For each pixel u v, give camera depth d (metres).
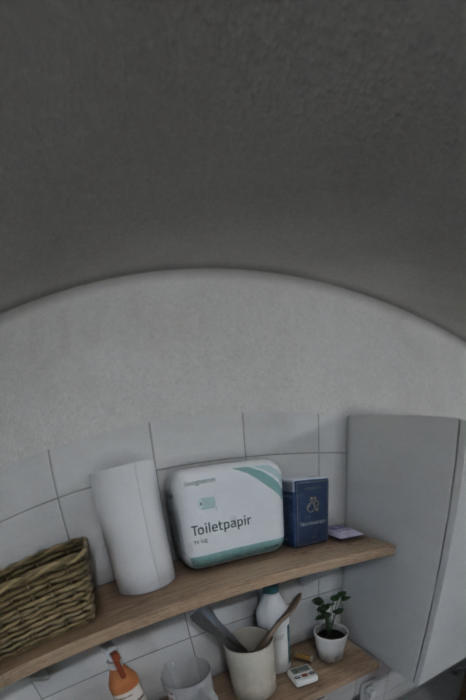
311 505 0.633
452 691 1.658
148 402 0.431
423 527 0.646
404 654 0.870
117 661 0.601
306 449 0.664
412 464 0.588
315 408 0.606
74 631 0.450
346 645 0.995
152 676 0.787
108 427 0.422
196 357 0.412
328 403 0.611
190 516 0.510
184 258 0.177
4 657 0.394
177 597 0.512
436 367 0.655
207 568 0.608
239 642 0.781
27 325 0.146
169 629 0.745
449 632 0.813
